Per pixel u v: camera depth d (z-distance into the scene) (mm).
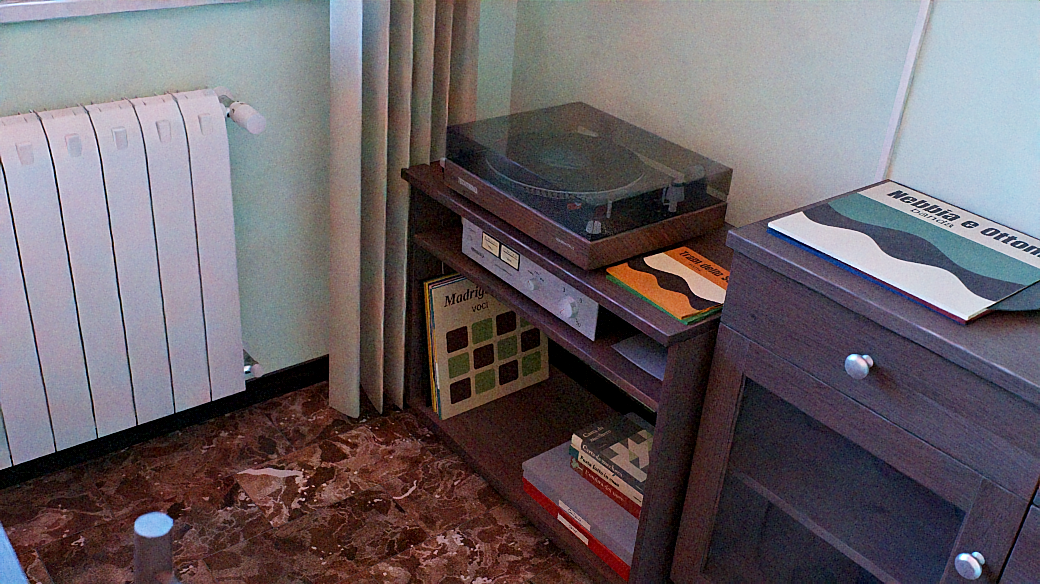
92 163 1772
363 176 2099
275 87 2071
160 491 2088
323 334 2431
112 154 1789
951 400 1253
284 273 2283
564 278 1690
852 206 1529
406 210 2070
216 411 2313
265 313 2297
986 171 1572
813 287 1363
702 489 1663
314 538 2001
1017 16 1476
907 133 1662
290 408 2373
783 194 1895
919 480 1321
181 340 2041
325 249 2326
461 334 2215
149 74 1895
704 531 1686
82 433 1989
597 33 2183
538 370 2396
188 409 2262
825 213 1497
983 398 1218
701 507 1677
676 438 1665
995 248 1431
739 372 1529
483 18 2329
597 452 1946
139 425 2198
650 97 2106
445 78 1998
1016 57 1492
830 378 1395
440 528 2053
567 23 2251
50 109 1809
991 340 1231
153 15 1853
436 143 2095
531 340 2356
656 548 1785
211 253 1999
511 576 1950
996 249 1429
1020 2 1467
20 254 1760
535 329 2355
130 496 2068
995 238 1463
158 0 1813
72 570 1880
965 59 1553
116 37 1828
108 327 1926
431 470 2212
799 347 1424
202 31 1924
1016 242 1456
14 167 1694
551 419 2281
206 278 2016
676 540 1820
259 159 2119
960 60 1560
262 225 2192
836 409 1400
